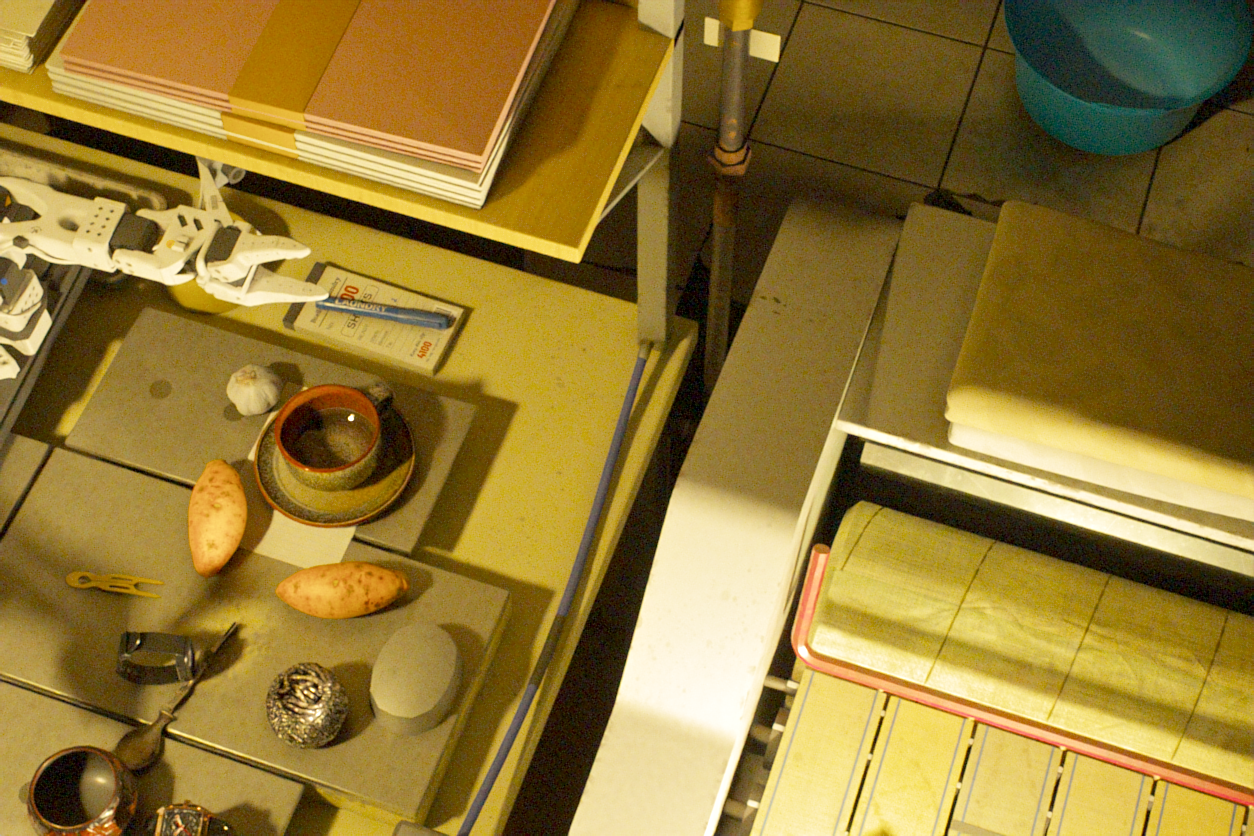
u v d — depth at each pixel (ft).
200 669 5.462
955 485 5.589
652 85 4.890
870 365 5.203
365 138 4.626
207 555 5.569
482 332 6.306
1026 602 5.350
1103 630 5.304
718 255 5.697
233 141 4.785
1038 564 5.503
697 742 4.944
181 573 5.669
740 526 4.860
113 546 5.716
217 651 5.511
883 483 5.889
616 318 6.333
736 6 4.745
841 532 5.518
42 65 4.922
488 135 4.587
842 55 10.818
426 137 4.585
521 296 6.380
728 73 5.005
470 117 4.616
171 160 10.442
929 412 5.125
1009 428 4.892
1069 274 5.082
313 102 4.642
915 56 10.813
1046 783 5.156
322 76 4.684
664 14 4.898
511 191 4.708
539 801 8.005
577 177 4.730
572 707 8.222
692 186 10.338
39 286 5.674
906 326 5.269
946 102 10.639
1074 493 5.020
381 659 5.412
